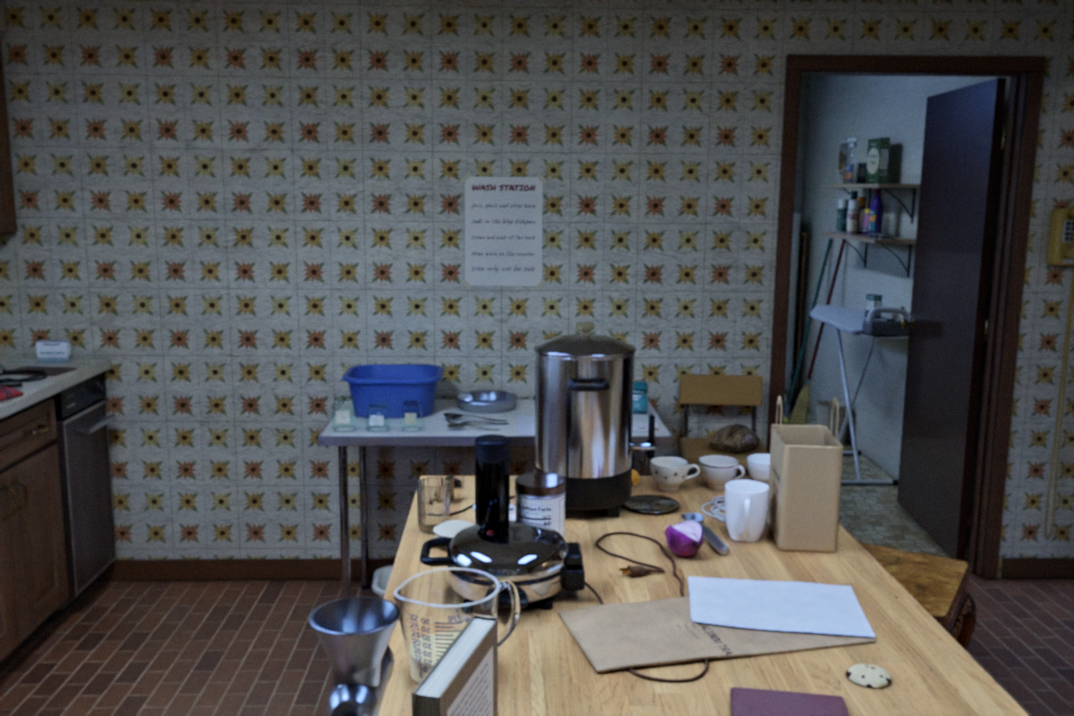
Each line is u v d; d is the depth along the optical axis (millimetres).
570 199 3871
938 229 4608
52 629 3636
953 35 3806
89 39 3721
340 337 3938
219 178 3820
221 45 3738
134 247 3856
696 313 3961
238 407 3974
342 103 3785
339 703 1015
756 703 1331
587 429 2029
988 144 4045
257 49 3744
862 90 6165
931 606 2623
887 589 1737
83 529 3745
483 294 3924
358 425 3524
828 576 1791
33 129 3771
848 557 1884
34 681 3260
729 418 4039
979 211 4123
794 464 1881
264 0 3715
